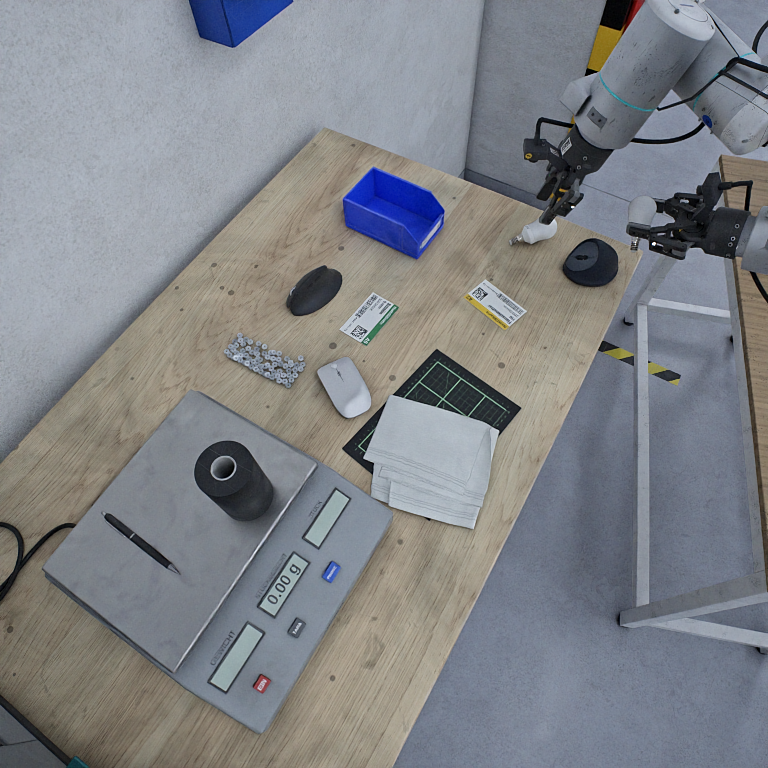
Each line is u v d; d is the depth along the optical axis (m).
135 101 0.811
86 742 0.669
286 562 0.699
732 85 0.693
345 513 0.742
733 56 0.694
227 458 0.622
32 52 0.649
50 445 0.868
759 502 0.964
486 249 1.045
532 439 0.857
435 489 0.812
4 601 0.753
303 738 0.670
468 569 0.765
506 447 0.851
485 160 2.257
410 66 1.514
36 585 0.763
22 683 0.702
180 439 0.750
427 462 0.830
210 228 1.096
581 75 1.770
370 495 0.819
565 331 0.952
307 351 0.943
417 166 1.161
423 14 1.442
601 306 0.976
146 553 0.676
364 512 0.752
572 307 0.976
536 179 2.196
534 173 2.179
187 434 0.753
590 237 1.056
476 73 1.965
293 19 1.025
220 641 0.651
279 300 0.997
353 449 0.852
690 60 0.687
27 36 0.635
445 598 0.747
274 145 1.153
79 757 0.661
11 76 0.641
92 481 0.838
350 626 0.732
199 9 0.810
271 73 1.042
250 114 1.045
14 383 0.847
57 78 0.692
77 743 0.669
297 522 0.718
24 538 0.796
